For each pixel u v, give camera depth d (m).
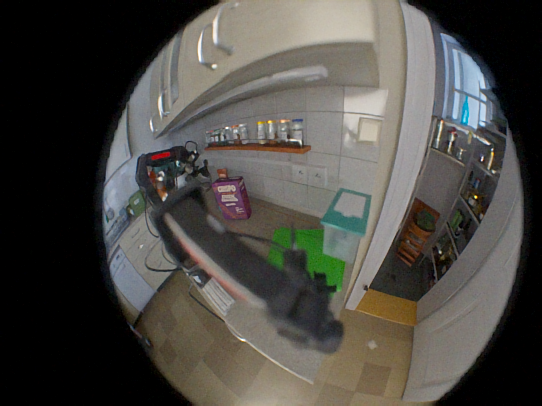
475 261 0.485
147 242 0.853
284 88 0.437
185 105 0.294
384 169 0.481
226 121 0.677
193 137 0.923
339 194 0.406
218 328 0.929
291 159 0.633
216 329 0.917
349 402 0.527
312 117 0.491
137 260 0.706
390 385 0.571
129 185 0.751
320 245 0.531
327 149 0.535
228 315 0.352
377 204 0.565
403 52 0.240
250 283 0.135
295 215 0.748
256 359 0.790
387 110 0.374
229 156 0.800
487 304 0.247
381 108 0.374
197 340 0.777
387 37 0.231
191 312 0.970
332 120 0.467
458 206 1.030
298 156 0.609
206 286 0.397
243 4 0.076
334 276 0.431
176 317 0.865
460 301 0.487
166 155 0.426
